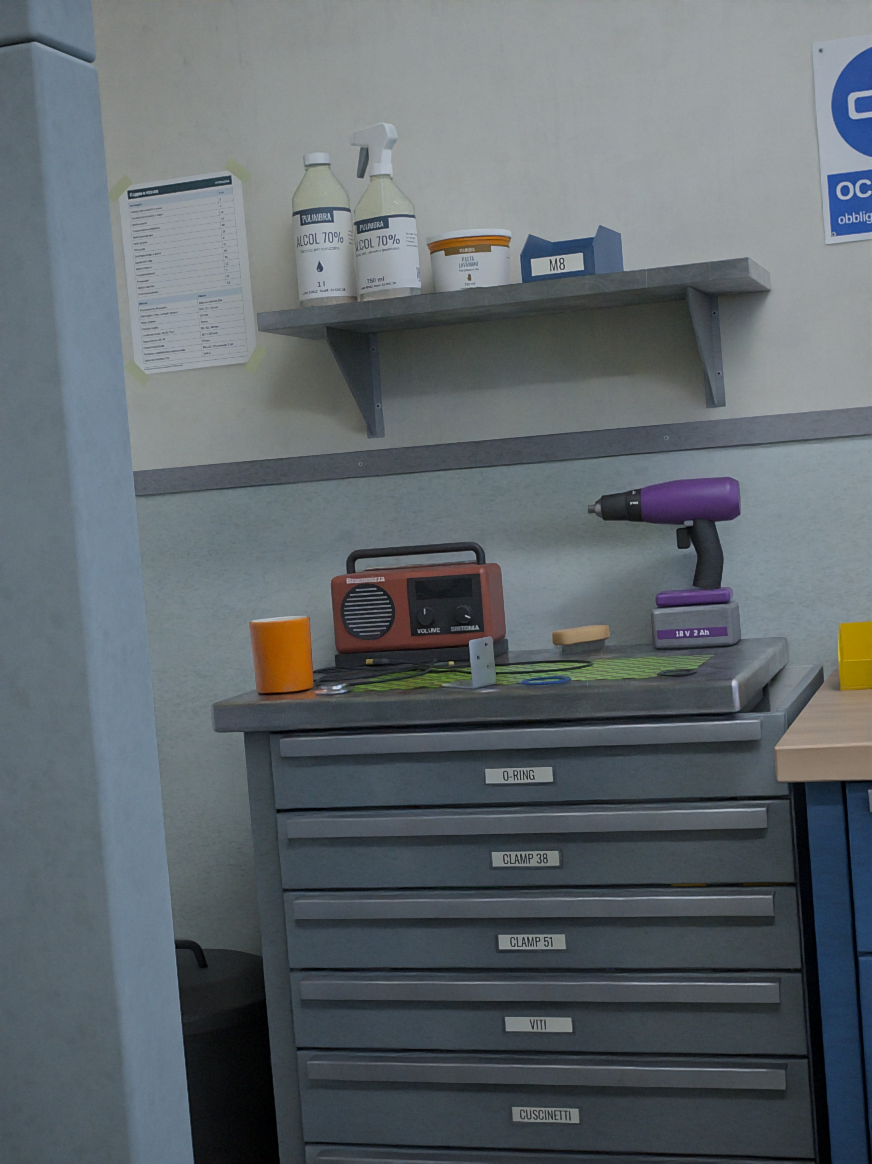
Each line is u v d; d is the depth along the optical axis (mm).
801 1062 2172
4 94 592
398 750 2266
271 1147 2620
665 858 2203
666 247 2639
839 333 2577
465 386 2742
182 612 2906
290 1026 2386
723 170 2608
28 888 611
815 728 2034
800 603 2619
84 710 599
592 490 2697
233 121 2821
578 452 2693
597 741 2191
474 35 2700
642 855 2211
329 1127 2358
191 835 2929
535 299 2477
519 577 2739
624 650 2603
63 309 593
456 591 2636
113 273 627
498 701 2225
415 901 2274
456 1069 2274
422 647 2659
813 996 2240
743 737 2139
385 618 2666
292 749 2308
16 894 612
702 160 2615
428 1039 2310
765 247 2598
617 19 2637
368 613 2671
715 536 2557
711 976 2197
